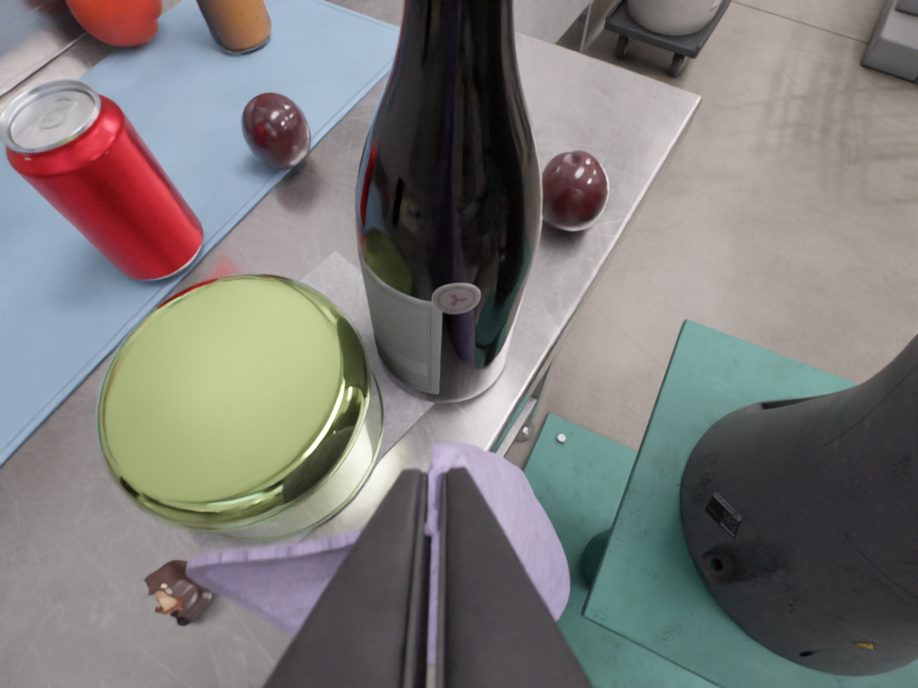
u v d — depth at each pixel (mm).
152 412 243
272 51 478
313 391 245
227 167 415
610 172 400
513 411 319
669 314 1361
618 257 1446
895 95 1692
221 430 238
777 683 415
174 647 268
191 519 226
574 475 1176
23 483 310
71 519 299
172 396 246
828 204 1501
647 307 1373
